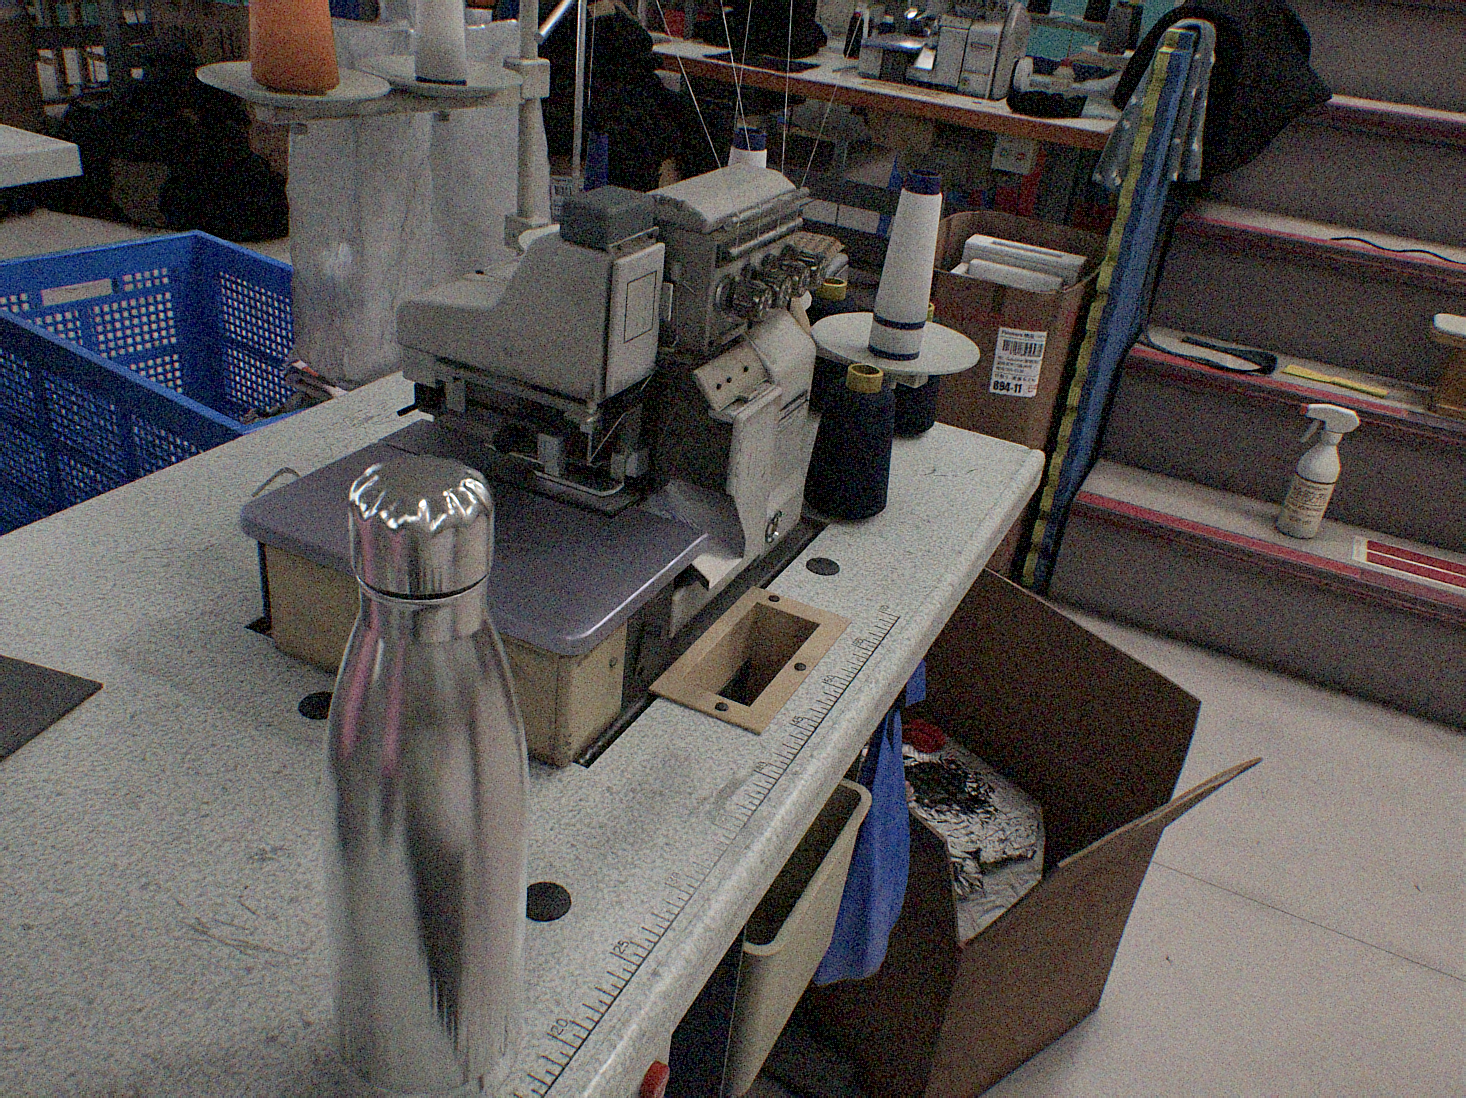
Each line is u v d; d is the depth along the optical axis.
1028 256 2.443
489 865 0.410
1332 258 2.391
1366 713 2.192
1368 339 2.438
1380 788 2.003
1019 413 2.183
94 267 2.120
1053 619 1.461
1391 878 1.814
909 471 1.039
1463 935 1.728
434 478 0.366
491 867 0.412
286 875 0.571
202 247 2.249
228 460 0.924
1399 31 2.623
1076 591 2.396
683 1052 0.818
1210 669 2.264
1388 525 2.330
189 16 4.137
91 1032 0.490
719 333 0.761
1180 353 2.448
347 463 0.747
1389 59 2.649
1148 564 2.311
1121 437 2.482
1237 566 2.219
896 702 0.996
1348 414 2.174
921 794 1.466
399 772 0.383
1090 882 1.327
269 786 0.621
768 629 0.826
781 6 3.176
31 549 0.789
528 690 0.636
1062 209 3.108
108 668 0.691
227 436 1.576
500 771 0.400
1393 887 1.798
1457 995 1.628
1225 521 2.307
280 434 0.972
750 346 0.787
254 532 0.677
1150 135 2.013
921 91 2.992
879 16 8.203
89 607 0.740
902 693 1.686
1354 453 2.305
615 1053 0.507
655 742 0.684
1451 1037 1.565
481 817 0.399
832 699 0.738
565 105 2.612
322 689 0.694
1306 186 2.593
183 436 1.636
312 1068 0.485
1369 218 2.567
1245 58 2.356
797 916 0.793
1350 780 2.013
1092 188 4.740
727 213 0.732
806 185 4.030
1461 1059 1.537
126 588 0.762
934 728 1.563
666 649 0.740
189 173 3.866
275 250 3.826
